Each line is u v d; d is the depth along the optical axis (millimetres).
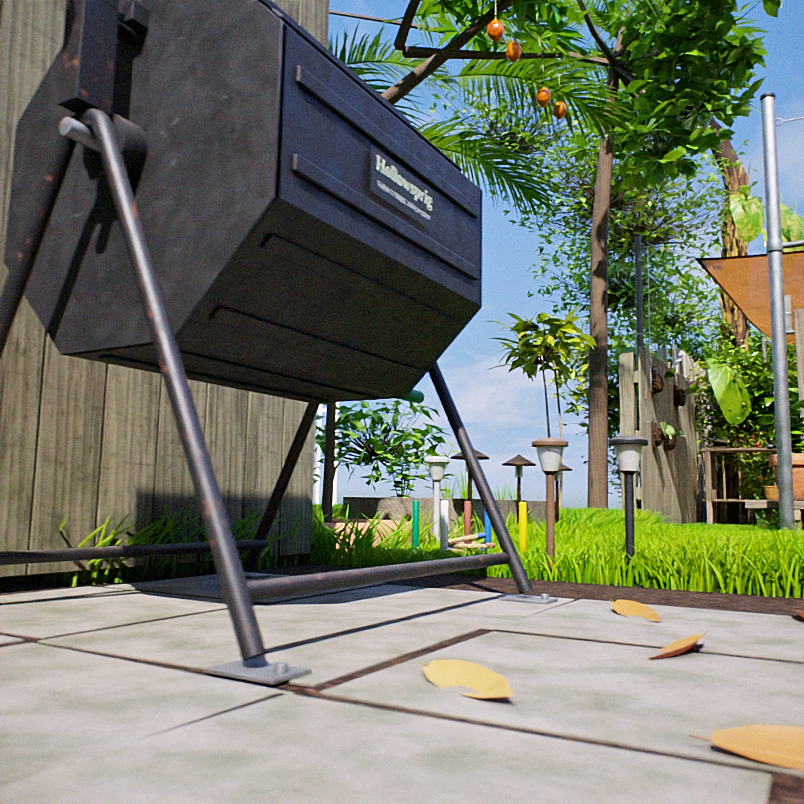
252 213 951
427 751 540
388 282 1206
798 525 2784
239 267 983
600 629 1089
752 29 10665
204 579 1672
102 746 538
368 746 548
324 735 572
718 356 7632
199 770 494
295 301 1098
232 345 1080
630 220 8534
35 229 1056
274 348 1143
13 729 573
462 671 753
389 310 1262
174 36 1070
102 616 1125
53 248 1156
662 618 1209
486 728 598
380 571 1044
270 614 1175
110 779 475
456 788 470
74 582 1518
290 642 946
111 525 1596
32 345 1464
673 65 4890
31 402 1457
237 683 730
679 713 652
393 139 1192
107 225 1096
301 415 2161
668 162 5393
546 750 547
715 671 822
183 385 873
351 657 861
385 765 509
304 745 548
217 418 1878
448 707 657
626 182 6957
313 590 917
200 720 605
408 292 1260
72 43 1023
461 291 1373
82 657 835
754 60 5086
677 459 6750
